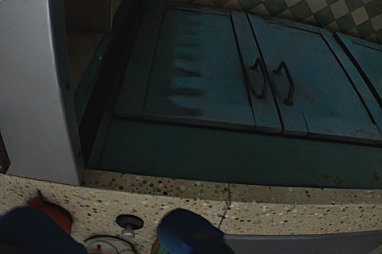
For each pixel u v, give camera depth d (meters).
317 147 0.582
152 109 0.574
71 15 0.643
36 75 0.279
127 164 0.499
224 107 0.603
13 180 0.410
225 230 0.485
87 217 0.471
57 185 0.410
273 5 1.068
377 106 0.695
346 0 1.017
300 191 0.450
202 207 0.434
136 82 0.626
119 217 0.455
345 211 0.451
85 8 0.633
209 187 0.438
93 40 0.643
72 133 0.351
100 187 0.414
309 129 0.590
